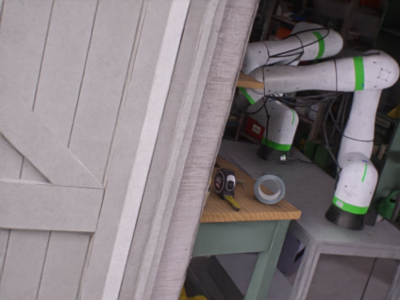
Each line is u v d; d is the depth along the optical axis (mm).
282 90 2601
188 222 2181
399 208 5022
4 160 1784
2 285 1908
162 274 2204
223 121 2108
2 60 1692
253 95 2730
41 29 1702
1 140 1762
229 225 2422
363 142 2798
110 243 1965
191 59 1928
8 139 1745
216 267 3402
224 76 2046
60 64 1751
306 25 3345
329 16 5914
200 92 1987
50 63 1741
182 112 1960
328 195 3019
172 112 1960
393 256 2662
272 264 2613
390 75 2536
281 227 2564
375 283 4217
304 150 5548
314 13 6195
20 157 1798
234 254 3502
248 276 3309
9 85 1721
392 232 2775
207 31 1904
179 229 2173
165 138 1980
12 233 1864
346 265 4366
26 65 1719
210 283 3370
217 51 1998
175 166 2018
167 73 1847
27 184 1805
